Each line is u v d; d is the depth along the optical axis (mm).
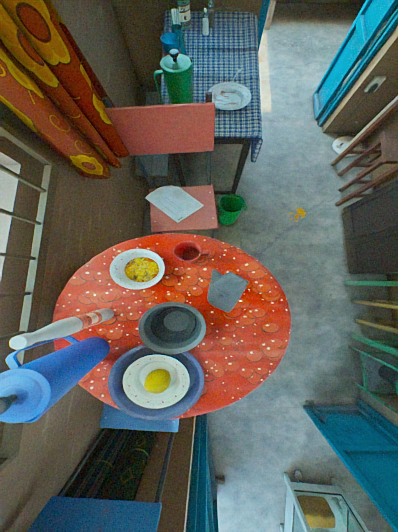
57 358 336
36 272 446
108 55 852
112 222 894
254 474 1246
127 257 469
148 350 469
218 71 834
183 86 651
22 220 460
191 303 490
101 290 495
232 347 473
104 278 500
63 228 591
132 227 1131
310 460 1258
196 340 404
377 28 1058
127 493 597
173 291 495
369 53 1135
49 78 345
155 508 479
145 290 496
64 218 595
